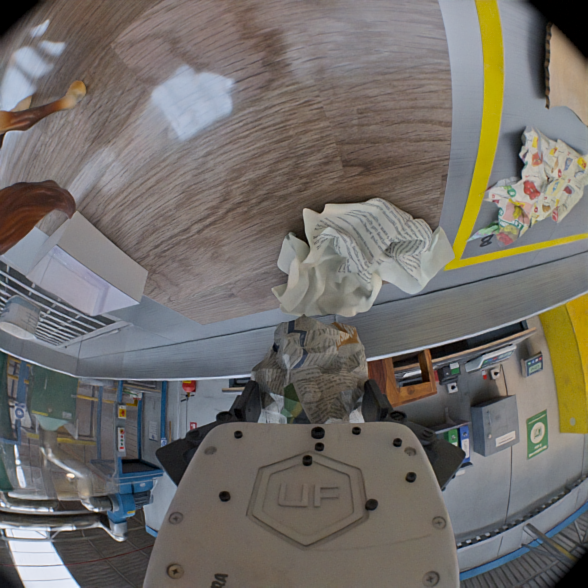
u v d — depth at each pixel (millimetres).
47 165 73
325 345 157
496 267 222
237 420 117
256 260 207
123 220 141
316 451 75
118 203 125
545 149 58
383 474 59
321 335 161
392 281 229
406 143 99
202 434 110
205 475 64
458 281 258
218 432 89
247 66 63
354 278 228
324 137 102
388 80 65
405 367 1188
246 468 68
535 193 91
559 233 133
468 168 106
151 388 2524
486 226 155
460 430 1131
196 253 190
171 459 89
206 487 58
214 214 152
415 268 174
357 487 55
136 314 302
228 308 297
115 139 82
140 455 2349
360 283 227
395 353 275
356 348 167
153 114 76
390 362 715
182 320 331
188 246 180
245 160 114
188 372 399
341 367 152
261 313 320
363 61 58
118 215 135
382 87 70
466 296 257
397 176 123
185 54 50
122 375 488
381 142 102
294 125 95
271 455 74
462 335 242
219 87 71
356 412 159
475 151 91
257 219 160
